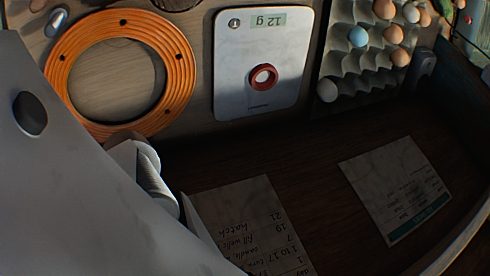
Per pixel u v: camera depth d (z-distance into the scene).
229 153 0.565
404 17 0.467
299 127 0.620
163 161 0.545
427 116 0.672
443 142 0.604
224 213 0.473
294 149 0.577
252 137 0.596
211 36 0.413
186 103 0.463
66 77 0.337
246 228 0.455
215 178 0.524
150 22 0.339
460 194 0.489
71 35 0.297
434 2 0.478
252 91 0.501
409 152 0.574
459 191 0.495
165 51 0.381
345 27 0.455
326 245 0.435
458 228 0.283
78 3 0.285
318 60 0.527
